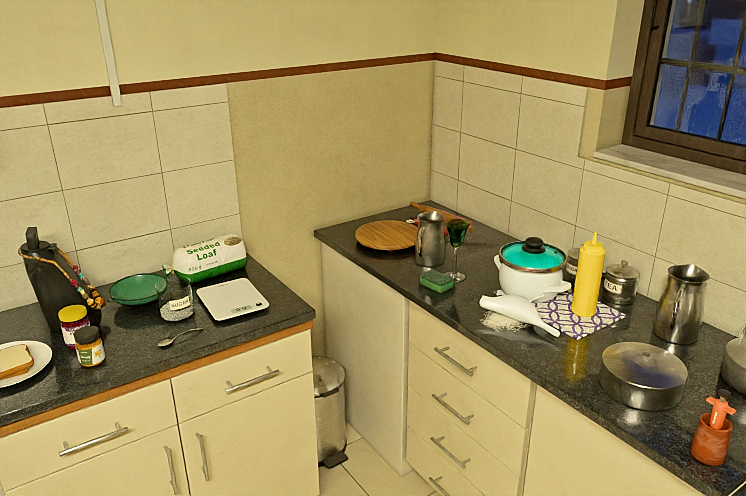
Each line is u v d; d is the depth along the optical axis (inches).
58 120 71.05
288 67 85.30
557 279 74.13
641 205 74.66
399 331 85.08
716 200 67.00
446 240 92.98
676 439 54.10
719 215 67.12
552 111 82.24
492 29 87.85
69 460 63.92
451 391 79.08
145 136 77.20
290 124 88.44
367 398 98.05
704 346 67.13
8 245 72.52
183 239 84.76
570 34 77.46
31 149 70.49
